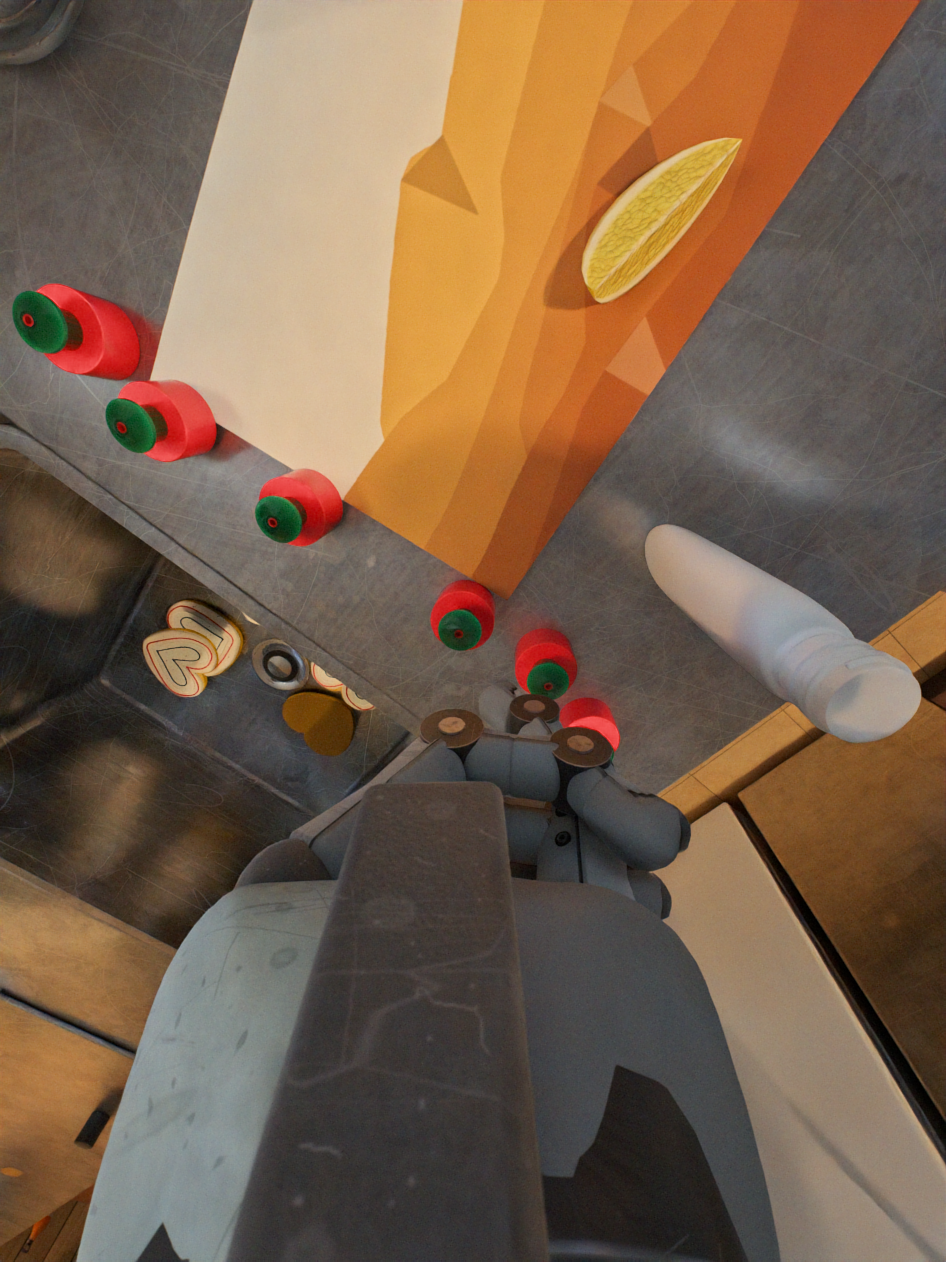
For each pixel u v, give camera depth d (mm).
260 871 63
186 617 470
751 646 127
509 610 242
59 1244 2048
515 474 210
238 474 222
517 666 233
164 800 477
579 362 190
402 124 162
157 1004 51
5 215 184
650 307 180
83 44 161
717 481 209
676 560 176
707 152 149
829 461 202
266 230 178
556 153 163
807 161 159
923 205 165
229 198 174
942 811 905
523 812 98
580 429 200
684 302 179
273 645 486
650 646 245
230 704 523
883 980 815
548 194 168
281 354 196
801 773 1198
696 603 162
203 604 468
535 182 167
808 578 224
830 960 948
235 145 168
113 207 181
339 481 216
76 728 469
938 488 204
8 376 210
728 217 167
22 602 326
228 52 160
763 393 193
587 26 149
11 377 210
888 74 151
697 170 149
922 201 164
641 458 207
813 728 1263
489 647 252
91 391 211
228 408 206
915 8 144
